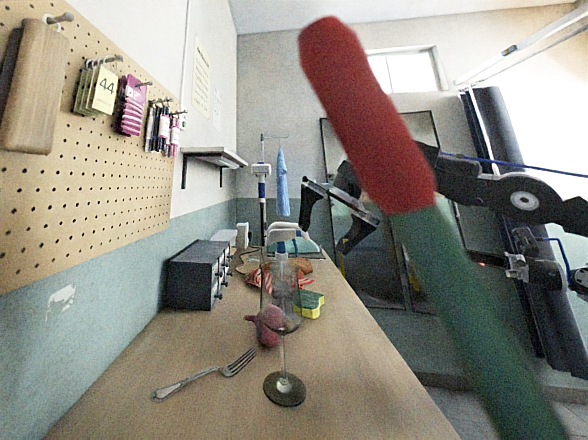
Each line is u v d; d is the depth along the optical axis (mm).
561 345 1317
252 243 1877
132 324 549
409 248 109
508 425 85
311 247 1204
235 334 564
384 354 498
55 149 357
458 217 1618
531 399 84
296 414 368
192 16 1077
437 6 2085
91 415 365
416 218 106
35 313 334
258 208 1947
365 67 124
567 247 1572
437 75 2102
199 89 1123
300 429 345
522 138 1797
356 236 459
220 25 1684
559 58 1921
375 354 498
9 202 292
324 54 130
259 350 509
